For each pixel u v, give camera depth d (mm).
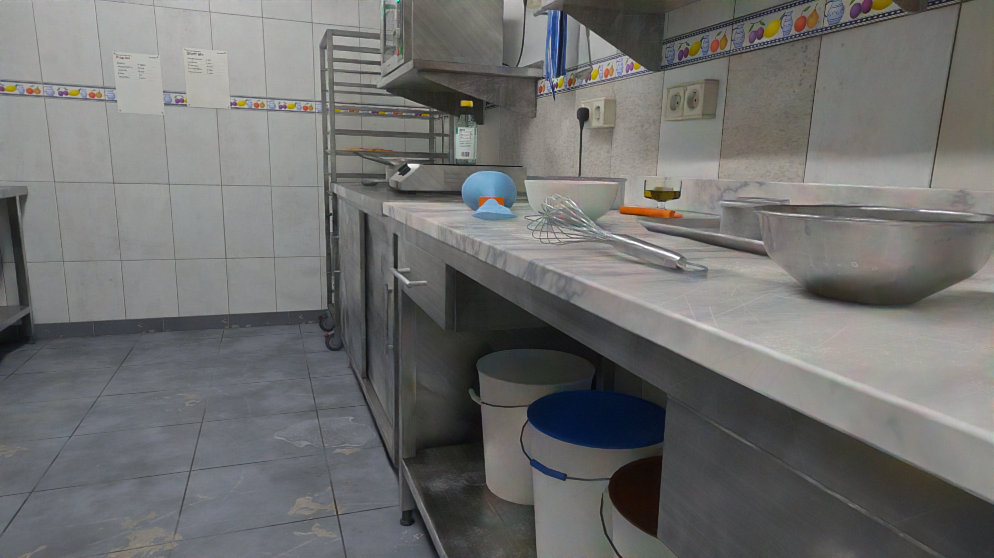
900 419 313
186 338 3581
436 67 2295
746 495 445
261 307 3838
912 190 1039
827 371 354
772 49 1348
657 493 982
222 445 2274
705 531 490
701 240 937
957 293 589
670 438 527
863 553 360
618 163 1942
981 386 336
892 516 333
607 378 1925
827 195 1190
